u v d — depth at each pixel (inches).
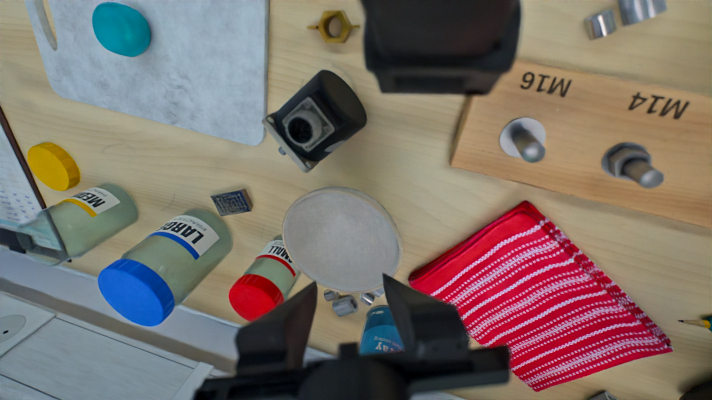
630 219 11.44
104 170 17.46
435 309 6.77
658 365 13.77
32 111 16.91
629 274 12.34
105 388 15.12
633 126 9.36
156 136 15.46
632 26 9.12
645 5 8.38
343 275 13.99
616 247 12.01
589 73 9.26
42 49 14.50
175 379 15.85
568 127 9.82
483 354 6.74
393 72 5.79
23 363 15.66
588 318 13.11
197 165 15.58
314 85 10.10
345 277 13.92
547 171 10.55
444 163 12.32
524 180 10.87
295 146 10.80
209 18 11.86
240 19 11.57
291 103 10.69
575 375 14.35
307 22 11.36
